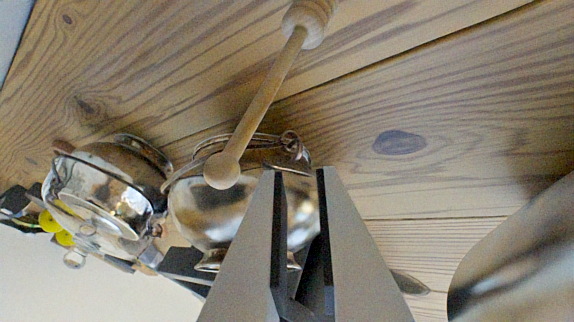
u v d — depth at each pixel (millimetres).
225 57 232
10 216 968
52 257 1331
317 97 229
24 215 1288
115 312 1456
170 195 241
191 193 222
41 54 320
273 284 72
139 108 331
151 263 834
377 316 64
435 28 163
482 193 242
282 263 81
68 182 351
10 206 861
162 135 358
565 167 197
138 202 353
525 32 149
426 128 214
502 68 165
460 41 163
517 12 145
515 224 168
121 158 347
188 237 243
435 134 216
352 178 288
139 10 227
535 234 147
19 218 1146
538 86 166
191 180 224
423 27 165
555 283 133
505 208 245
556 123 178
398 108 210
